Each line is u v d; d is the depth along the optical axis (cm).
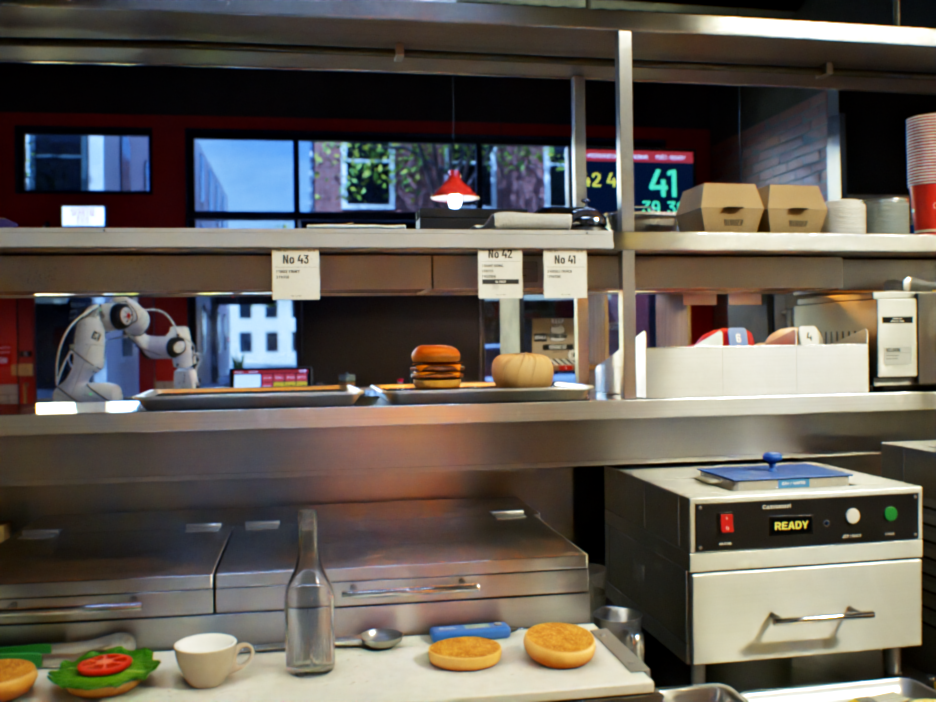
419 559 139.5
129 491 187.7
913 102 498.1
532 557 140.1
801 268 188.8
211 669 114.3
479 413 167.5
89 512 186.4
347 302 746.1
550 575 140.4
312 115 733.6
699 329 789.1
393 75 744.3
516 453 178.9
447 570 137.8
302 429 172.0
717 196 177.1
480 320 766.3
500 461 178.4
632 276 172.7
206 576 131.9
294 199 740.5
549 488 202.5
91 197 705.6
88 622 129.2
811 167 632.1
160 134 714.0
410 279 175.3
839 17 594.5
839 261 190.3
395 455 175.0
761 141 701.5
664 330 472.8
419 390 166.8
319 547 148.7
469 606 138.4
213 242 158.0
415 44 179.6
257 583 133.1
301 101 732.1
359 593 131.1
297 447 171.9
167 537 157.9
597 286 181.5
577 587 141.2
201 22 165.1
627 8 636.4
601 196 454.3
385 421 164.6
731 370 176.1
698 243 174.4
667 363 173.9
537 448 179.6
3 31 167.1
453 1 175.3
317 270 161.7
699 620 149.1
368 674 120.1
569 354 448.0
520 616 139.7
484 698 112.4
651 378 173.4
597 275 181.5
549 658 120.3
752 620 150.7
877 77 197.7
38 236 153.1
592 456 181.5
